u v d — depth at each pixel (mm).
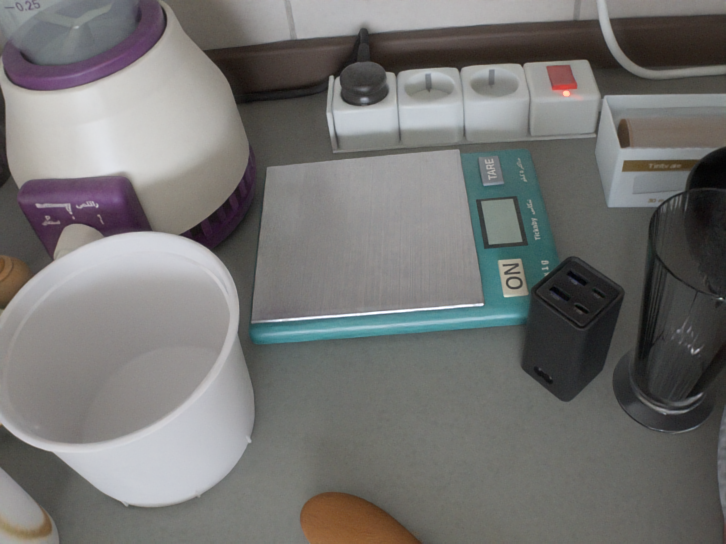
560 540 373
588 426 414
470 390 439
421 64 636
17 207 601
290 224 510
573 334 375
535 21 618
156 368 471
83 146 441
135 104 441
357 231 499
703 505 375
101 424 447
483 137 581
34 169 458
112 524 407
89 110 430
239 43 643
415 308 451
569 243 506
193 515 406
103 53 430
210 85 488
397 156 545
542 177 552
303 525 385
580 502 385
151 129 450
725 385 420
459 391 440
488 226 495
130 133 445
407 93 589
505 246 482
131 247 419
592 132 574
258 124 635
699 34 600
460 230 489
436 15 617
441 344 464
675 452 397
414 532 386
